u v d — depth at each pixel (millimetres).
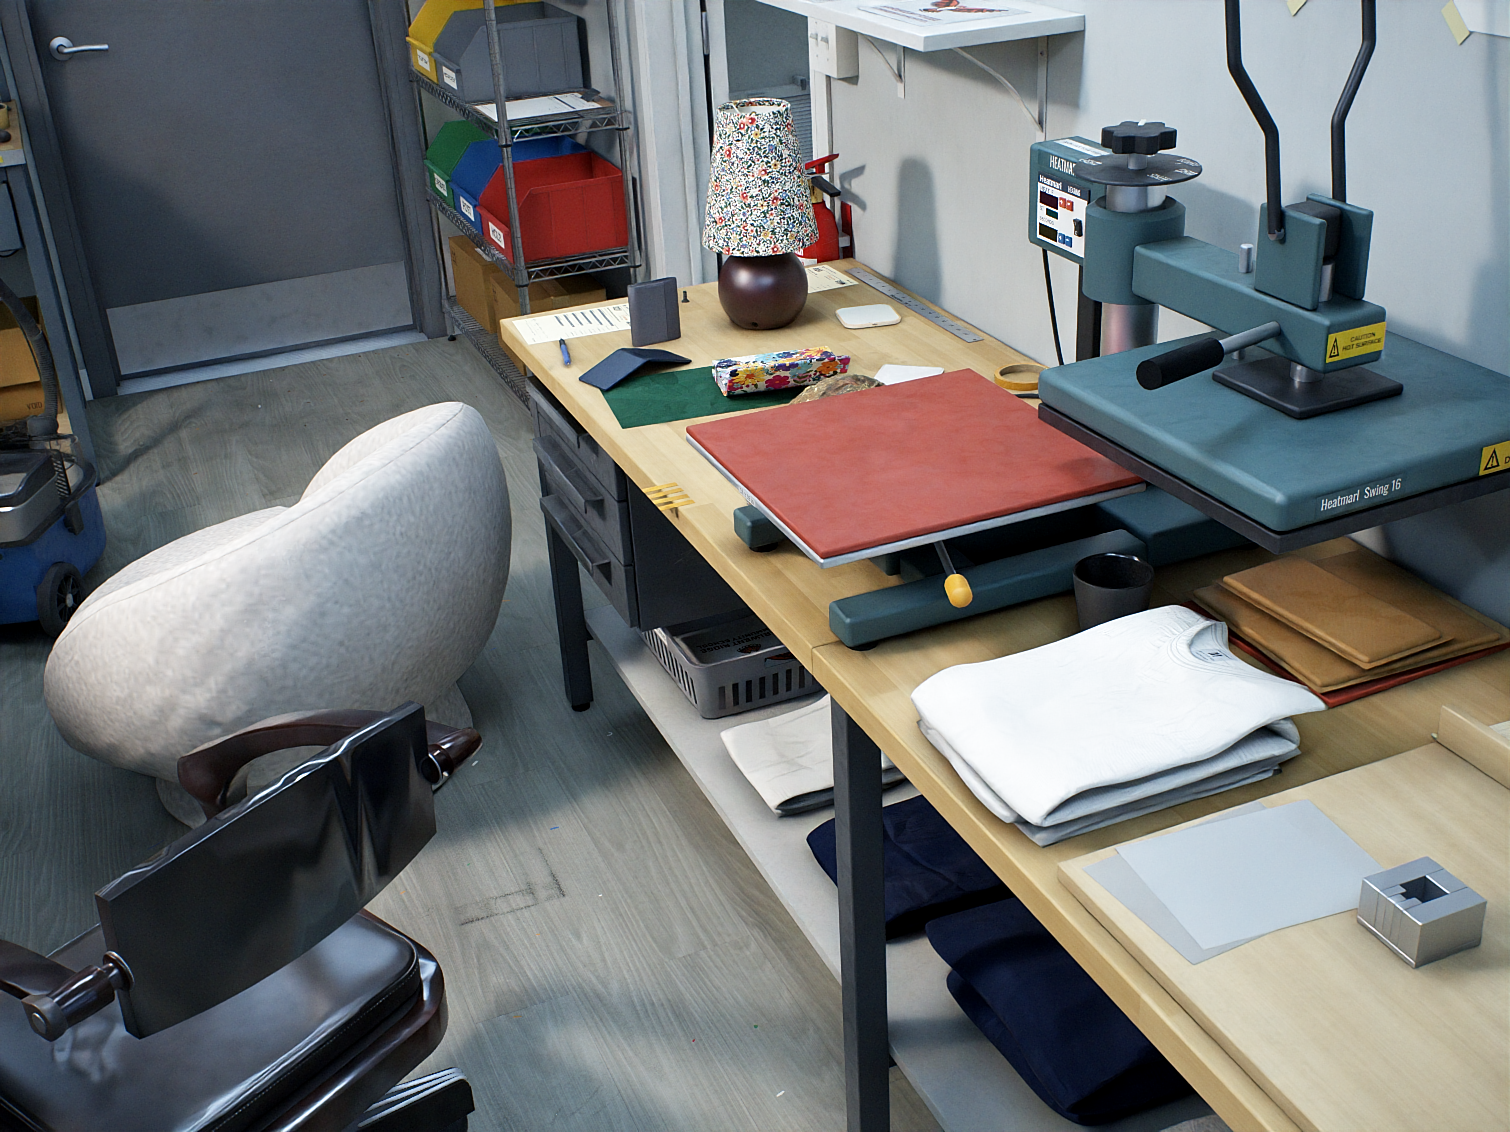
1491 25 1730
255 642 2643
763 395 2622
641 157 4365
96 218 4996
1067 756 1576
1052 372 1880
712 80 4198
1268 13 2039
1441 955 1365
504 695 3419
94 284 5040
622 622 3249
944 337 2817
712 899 2796
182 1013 1653
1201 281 1852
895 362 2723
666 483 2343
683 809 3030
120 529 4247
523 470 4445
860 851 2035
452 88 4585
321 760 1703
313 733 2032
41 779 3232
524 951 2703
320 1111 1899
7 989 1579
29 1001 1526
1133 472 1771
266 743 2109
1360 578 1941
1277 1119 1249
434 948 2721
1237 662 1697
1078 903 1484
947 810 1657
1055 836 1562
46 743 3348
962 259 2888
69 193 4847
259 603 2631
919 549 2010
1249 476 1607
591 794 3088
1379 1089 1246
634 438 2495
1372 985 1345
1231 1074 1292
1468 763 1610
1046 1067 2001
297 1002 1974
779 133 2742
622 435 2508
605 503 2741
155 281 5133
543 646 3592
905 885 2400
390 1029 2009
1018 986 2084
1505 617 1898
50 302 4265
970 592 1788
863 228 3225
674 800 3056
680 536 2742
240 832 1630
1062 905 1482
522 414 4806
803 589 2039
